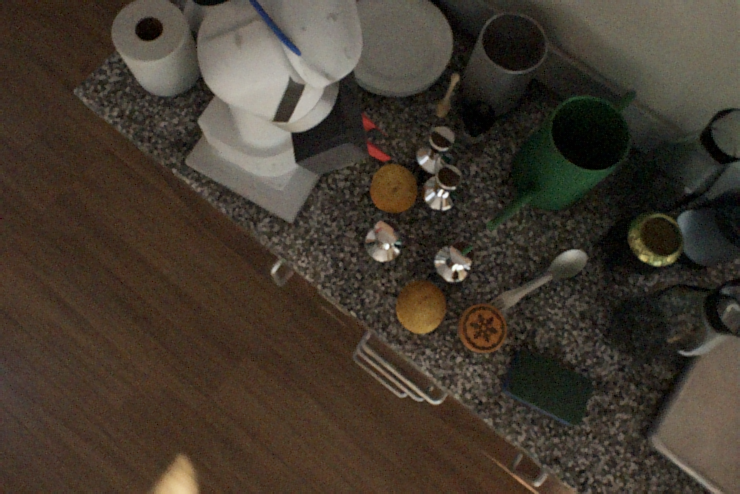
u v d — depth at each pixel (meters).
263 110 0.424
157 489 1.542
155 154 0.845
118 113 0.860
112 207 1.746
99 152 1.792
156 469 1.555
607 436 0.770
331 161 0.496
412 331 0.783
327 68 0.383
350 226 0.831
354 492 1.565
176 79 0.836
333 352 1.663
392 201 0.814
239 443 1.583
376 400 1.633
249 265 1.719
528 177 0.806
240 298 1.691
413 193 0.822
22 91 1.835
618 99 0.828
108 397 1.598
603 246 0.842
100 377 1.612
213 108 0.770
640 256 0.732
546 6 0.789
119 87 0.872
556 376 0.758
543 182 0.781
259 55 0.377
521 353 0.764
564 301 0.817
